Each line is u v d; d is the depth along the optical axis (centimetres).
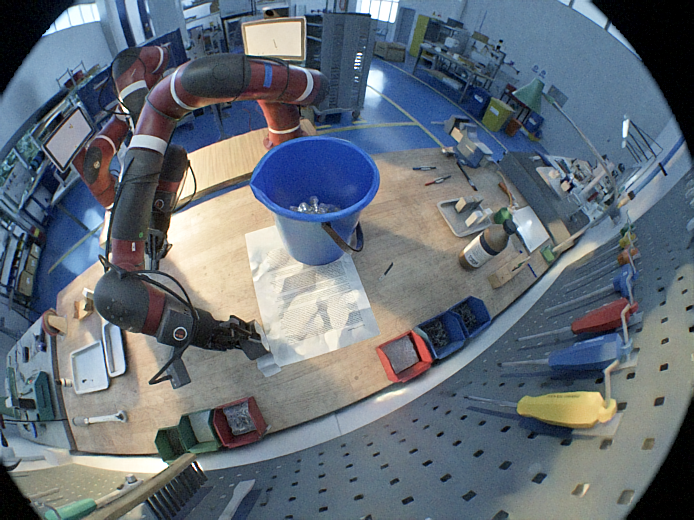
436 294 62.7
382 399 49.1
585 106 141.4
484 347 45.2
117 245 29.3
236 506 13.3
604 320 11.0
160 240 45.9
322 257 58.1
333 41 129.9
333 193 63.5
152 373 48.0
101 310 20.2
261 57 24.9
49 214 151.0
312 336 56.4
